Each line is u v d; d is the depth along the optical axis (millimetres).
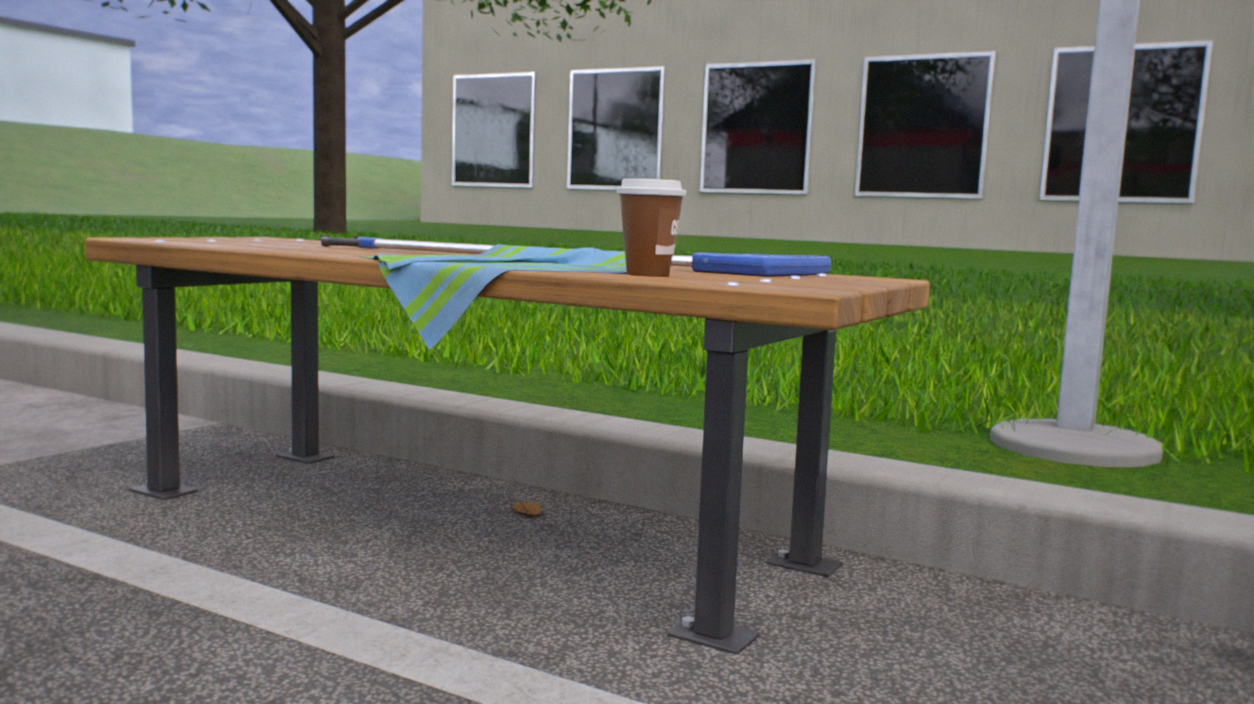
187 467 2028
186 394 2492
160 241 1795
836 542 1680
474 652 1235
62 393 2718
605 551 1619
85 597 1365
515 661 1217
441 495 1896
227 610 1335
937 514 1591
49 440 2207
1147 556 1447
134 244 1767
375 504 1825
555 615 1358
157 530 1644
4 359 2879
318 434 2140
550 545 1638
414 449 2133
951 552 1586
